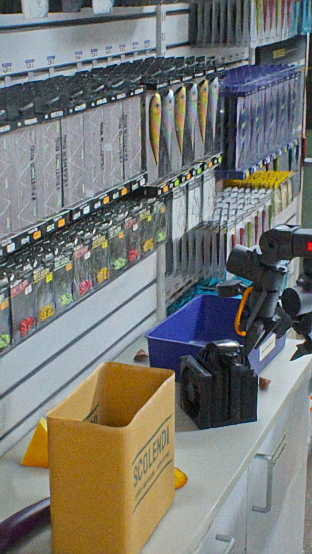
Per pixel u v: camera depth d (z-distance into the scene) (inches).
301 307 80.86
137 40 95.61
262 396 89.75
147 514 66.28
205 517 69.80
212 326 104.92
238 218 106.18
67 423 61.48
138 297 103.28
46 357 84.64
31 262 66.92
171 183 86.67
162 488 69.07
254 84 111.37
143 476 64.68
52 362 85.84
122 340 100.37
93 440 61.27
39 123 62.92
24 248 69.52
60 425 61.63
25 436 82.05
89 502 62.74
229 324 104.00
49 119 64.13
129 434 60.88
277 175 129.47
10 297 63.51
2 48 72.35
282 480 96.18
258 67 125.30
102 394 71.13
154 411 65.49
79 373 91.73
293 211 165.43
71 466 62.34
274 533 95.40
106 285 95.06
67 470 62.48
